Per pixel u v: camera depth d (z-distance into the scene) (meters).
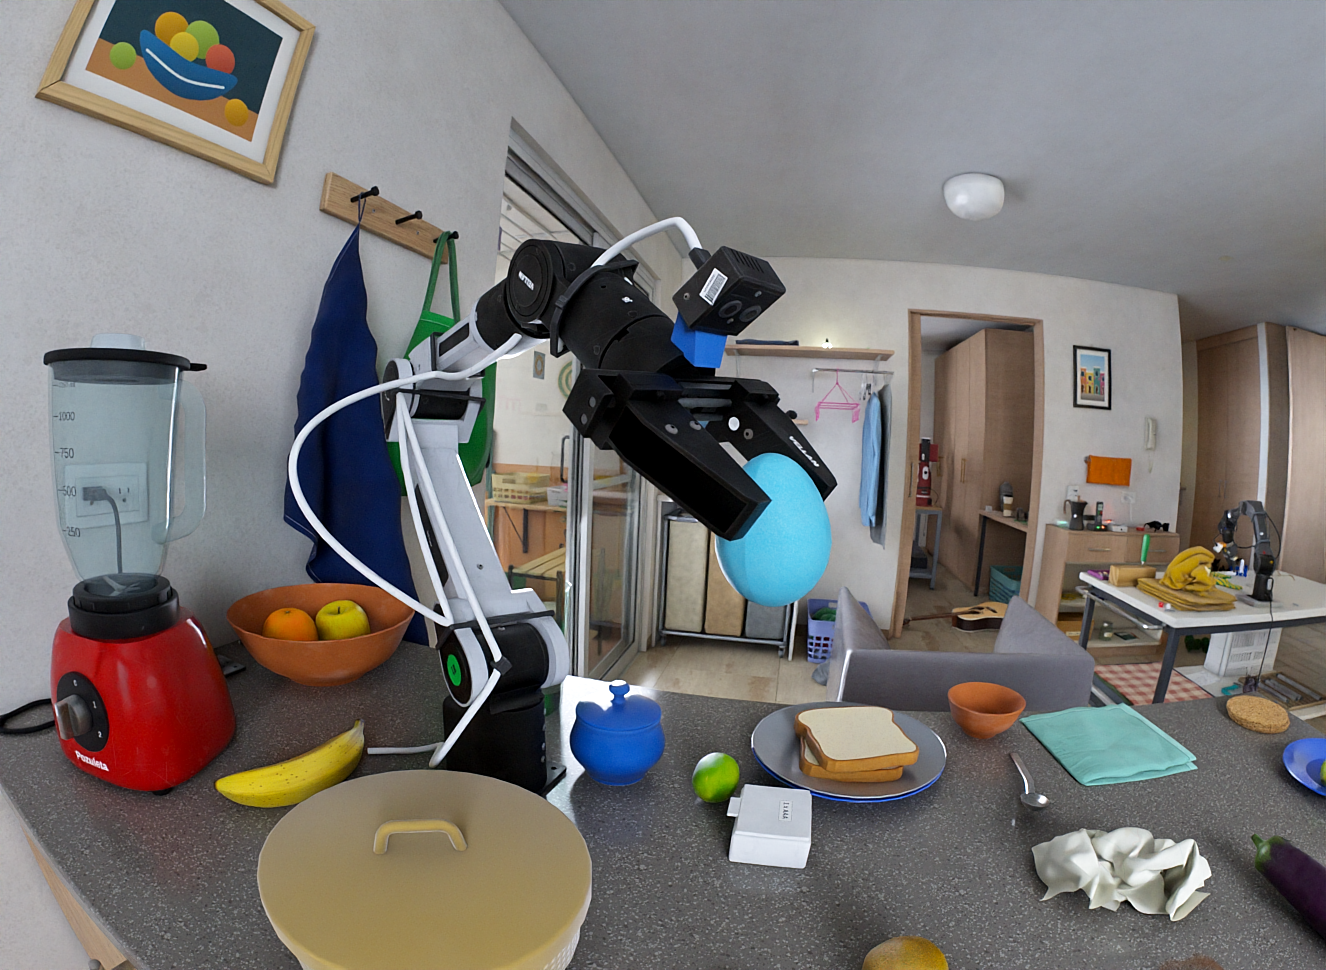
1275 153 0.951
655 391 0.271
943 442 5.667
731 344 3.269
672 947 0.275
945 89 1.424
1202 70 0.826
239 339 0.692
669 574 3.276
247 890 0.262
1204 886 0.198
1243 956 0.118
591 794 0.455
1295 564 2.363
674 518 3.225
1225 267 1.996
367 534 0.842
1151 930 0.187
